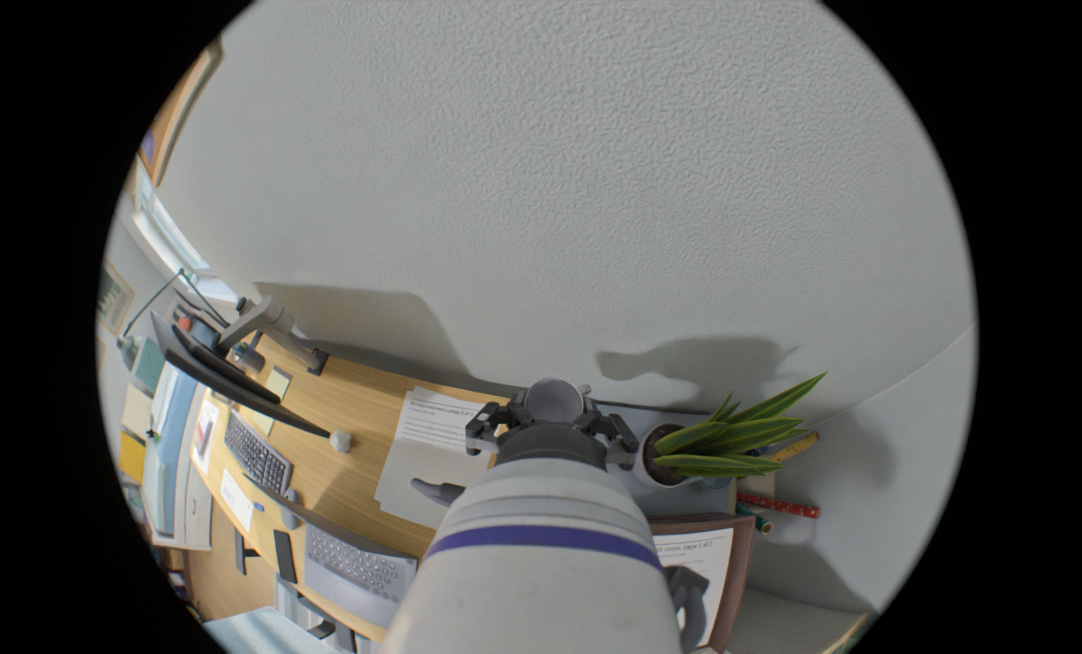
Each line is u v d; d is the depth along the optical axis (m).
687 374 0.411
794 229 0.143
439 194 0.199
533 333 0.383
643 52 0.081
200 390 0.828
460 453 0.480
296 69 0.069
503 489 0.086
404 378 0.562
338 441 0.438
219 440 0.416
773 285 0.203
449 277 0.301
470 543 0.062
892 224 0.069
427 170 0.178
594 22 0.070
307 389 0.539
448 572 0.052
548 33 0.081
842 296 0.169
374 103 0.120
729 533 0.326
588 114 0.127
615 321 0.321
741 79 0.071
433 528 0.401
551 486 0.085
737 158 0.119
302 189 0.187
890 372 0.228
